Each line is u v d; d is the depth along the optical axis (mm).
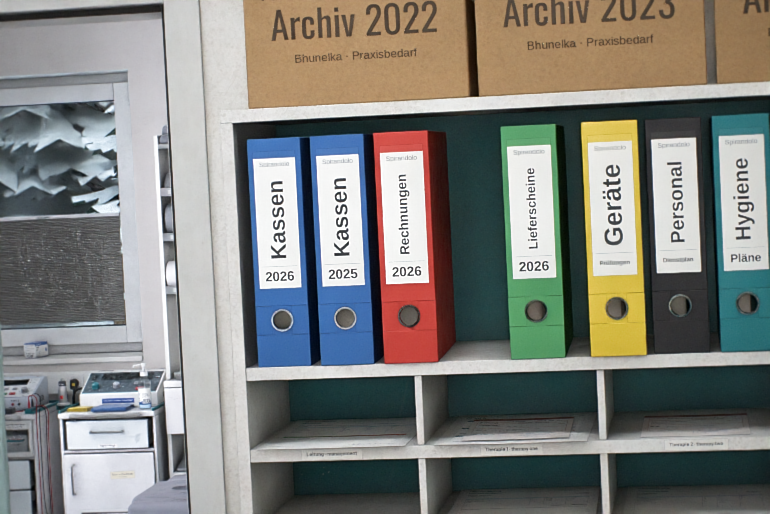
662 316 2693
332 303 2755
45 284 9520
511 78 2722
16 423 8832
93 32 9200
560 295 2709
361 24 2748
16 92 9465
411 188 2726
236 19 3078
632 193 2683
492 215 3011
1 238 9536
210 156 3096
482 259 3017
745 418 2853
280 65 2766
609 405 2848
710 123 2807
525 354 2720
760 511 2751
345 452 2765
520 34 2716
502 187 3006
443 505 2925
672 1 2684
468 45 2750
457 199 3017
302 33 2759
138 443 8753
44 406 8972
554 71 2713
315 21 2756
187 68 3084
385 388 3050
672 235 2684
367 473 3062
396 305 2739
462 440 2772
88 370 9295
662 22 2688
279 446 2799
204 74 3090
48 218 9493
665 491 2948
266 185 2762
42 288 9525
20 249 9528
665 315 2692
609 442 2711
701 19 2680
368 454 2761
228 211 2770
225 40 3082
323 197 2748
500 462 3031
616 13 2696
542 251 2708
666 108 2964
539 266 2710
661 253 2688
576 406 3009
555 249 2706
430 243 2728
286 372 2772
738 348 2677
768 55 2671
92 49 9205
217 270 3105
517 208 2710
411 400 3045
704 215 2677
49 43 9234
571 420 2906
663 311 2692
